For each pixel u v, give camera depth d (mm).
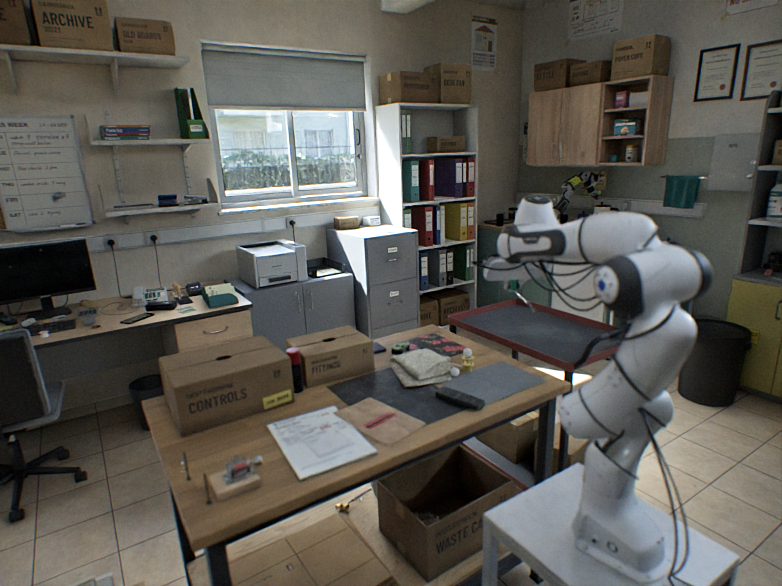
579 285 3840
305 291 3353
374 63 3802
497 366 1775
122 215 3094
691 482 2379
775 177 3099
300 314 3370
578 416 1046
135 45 2716
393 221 3951
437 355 1811
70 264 2807
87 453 2796
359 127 4009
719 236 3472
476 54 4305
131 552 2075
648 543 1077
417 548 1650
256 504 1116
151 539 2143
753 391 3168
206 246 3412
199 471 1241
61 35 2517
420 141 4146
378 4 3717
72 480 2562
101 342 3116
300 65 3563
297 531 1883
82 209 2963
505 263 1446
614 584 1058
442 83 3834
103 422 3124
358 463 1250
